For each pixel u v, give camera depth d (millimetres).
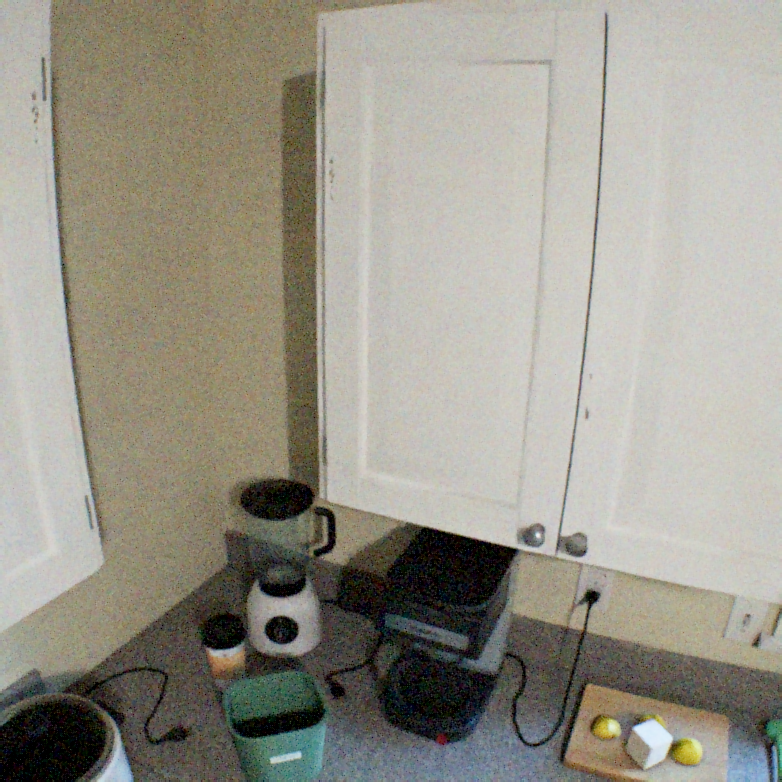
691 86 638
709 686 1143
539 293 790
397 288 875
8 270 638
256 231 1331
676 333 727
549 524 874
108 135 1082
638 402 778
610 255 735
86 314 1121
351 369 944
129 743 1057
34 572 724
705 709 1136
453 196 801
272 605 1280
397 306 883
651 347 750
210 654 1170
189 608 1462
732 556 768
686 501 778
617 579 1195
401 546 1403
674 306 720
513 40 706
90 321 1132
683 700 1167
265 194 1295
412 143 803
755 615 1079
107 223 1126
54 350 713
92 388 1163
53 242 704
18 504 696
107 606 1269
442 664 1079
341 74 814
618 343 762
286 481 1321
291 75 1188
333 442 998
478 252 809
